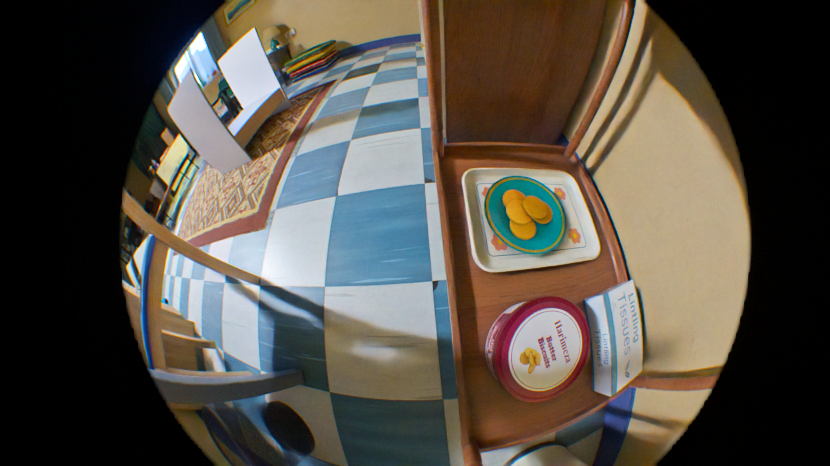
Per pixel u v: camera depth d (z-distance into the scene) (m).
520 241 0.355
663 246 0.217
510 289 0.336
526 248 0.346
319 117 0.842
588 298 0.294
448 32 0.260
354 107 0.838
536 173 0.427
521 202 0.381
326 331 0.428
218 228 0.590
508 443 0.196
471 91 0.415
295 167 0.681
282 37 0.923
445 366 0.392
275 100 0.813
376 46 1.536
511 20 0.214
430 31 0.186
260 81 0.678
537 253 0.339
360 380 0.378
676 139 0.123
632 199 0.306
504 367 0.221
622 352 0.202
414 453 0.286
